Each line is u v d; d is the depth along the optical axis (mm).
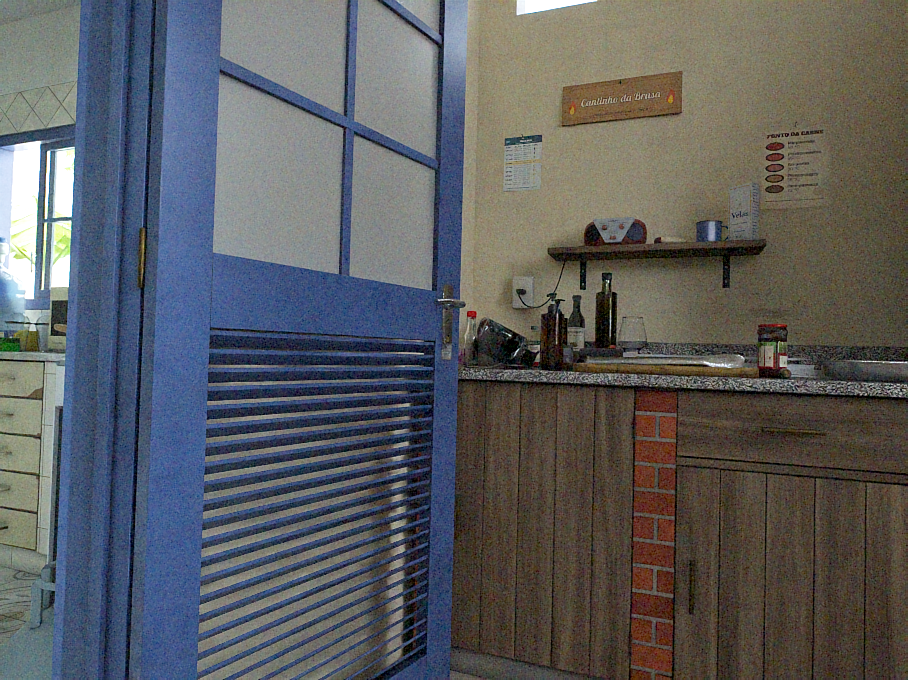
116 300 904
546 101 2267
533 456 1633
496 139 2333
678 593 1491
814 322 1927
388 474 1685
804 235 1945
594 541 1568
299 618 1295
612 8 2190
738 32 2036
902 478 1337
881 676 1336
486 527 1674
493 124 2340
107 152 913
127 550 886
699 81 2075
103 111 934
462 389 1713
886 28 1883
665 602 1500
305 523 1310
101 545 890
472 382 1703
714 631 1459
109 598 896
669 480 1506
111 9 936
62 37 3237
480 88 2364
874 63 1892
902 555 1329
